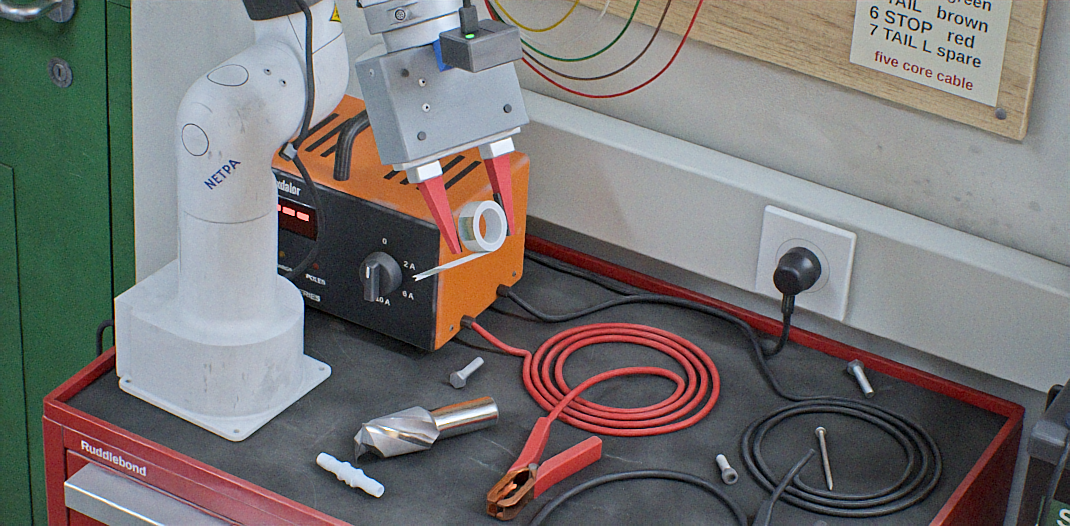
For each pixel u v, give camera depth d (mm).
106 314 2775
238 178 2007
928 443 2133
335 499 2024
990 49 2059
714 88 2234
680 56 2237
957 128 2129
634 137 2267
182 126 1998
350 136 2161
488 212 1884
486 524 2009
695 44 2224
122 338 2123
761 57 2174
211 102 1984
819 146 2205
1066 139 2081
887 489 2069
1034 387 2144
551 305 2283
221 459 2058
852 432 2144
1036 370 2136
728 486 2070
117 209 2697
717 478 2078
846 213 2178
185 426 2093
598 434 2121
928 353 2239
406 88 1832
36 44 2655
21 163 2742
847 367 2227
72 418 2084
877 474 2095
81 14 2604
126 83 2613
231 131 1987
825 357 2239
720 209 2229
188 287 2072
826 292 2198
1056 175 2100
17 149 2736
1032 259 2132
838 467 2101
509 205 1889
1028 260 2131
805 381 2205
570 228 2321
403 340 2196
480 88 1861
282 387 2108
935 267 2144
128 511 2046
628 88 2279
